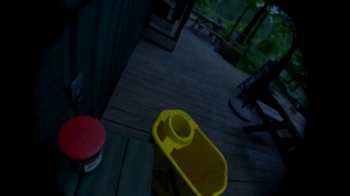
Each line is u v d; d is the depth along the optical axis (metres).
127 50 1.503
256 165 1.479
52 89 0.285
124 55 1.380
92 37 0.477
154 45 2.574
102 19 0.482
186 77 2.234
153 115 1.316
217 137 1.521
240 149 1.556
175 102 1.622
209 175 0.794
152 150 0.514
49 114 0.296
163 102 1.526
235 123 1.924
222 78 3.047
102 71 0.763
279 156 1.869
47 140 0.307
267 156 1.715
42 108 0.258
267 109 1.693
